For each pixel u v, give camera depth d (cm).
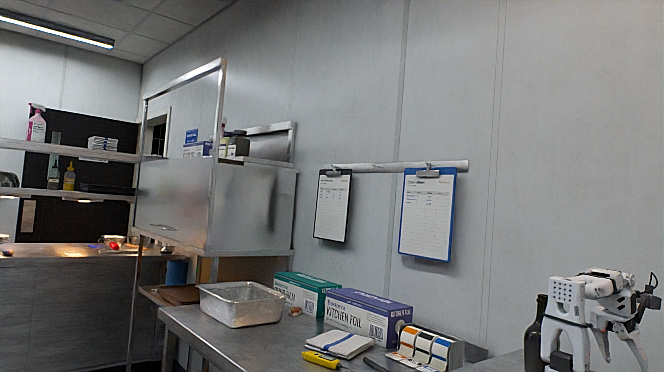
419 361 130.3
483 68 143.8
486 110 141.5
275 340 140.6
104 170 434.2
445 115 153.9
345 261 187.4
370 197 179.2
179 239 213.1
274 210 209.6
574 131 119.8
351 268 184.1
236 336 141.5
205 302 163.9
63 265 268.3
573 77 121.4
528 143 129.6
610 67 114.4
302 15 232.2
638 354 75.9
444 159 152.5
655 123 105.5
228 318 149.0
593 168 115.2
